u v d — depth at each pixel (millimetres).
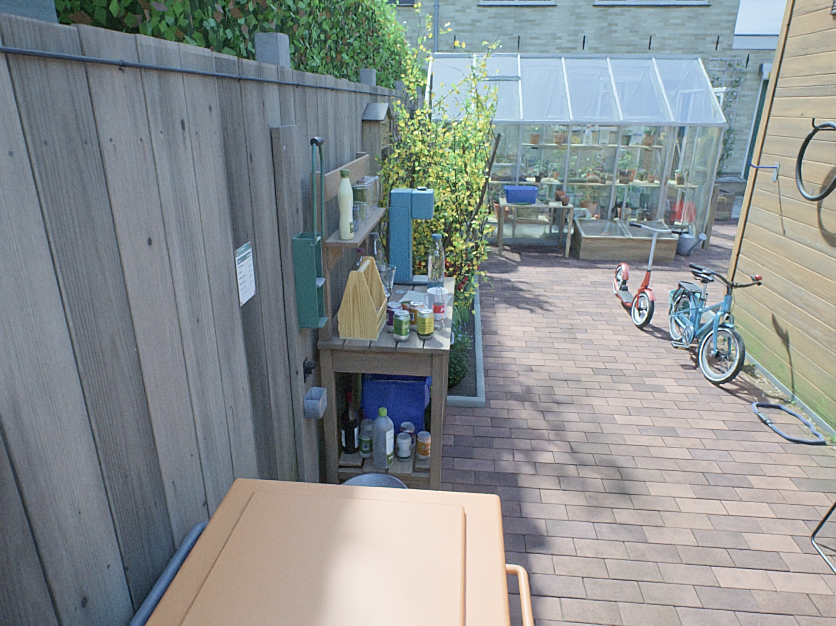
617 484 2689
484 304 5100
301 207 1848
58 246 785
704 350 3795
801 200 3472
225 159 1321
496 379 3708
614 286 5432
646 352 4140
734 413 3328
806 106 3458
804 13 3515
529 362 3959
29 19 716
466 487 2657
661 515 2489
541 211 9471
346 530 1038
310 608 877
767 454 2933
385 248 3178
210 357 1281
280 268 1755
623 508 2532
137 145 964
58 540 808
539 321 4715
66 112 790
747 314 4071
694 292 4094
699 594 2086
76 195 817
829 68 3250
